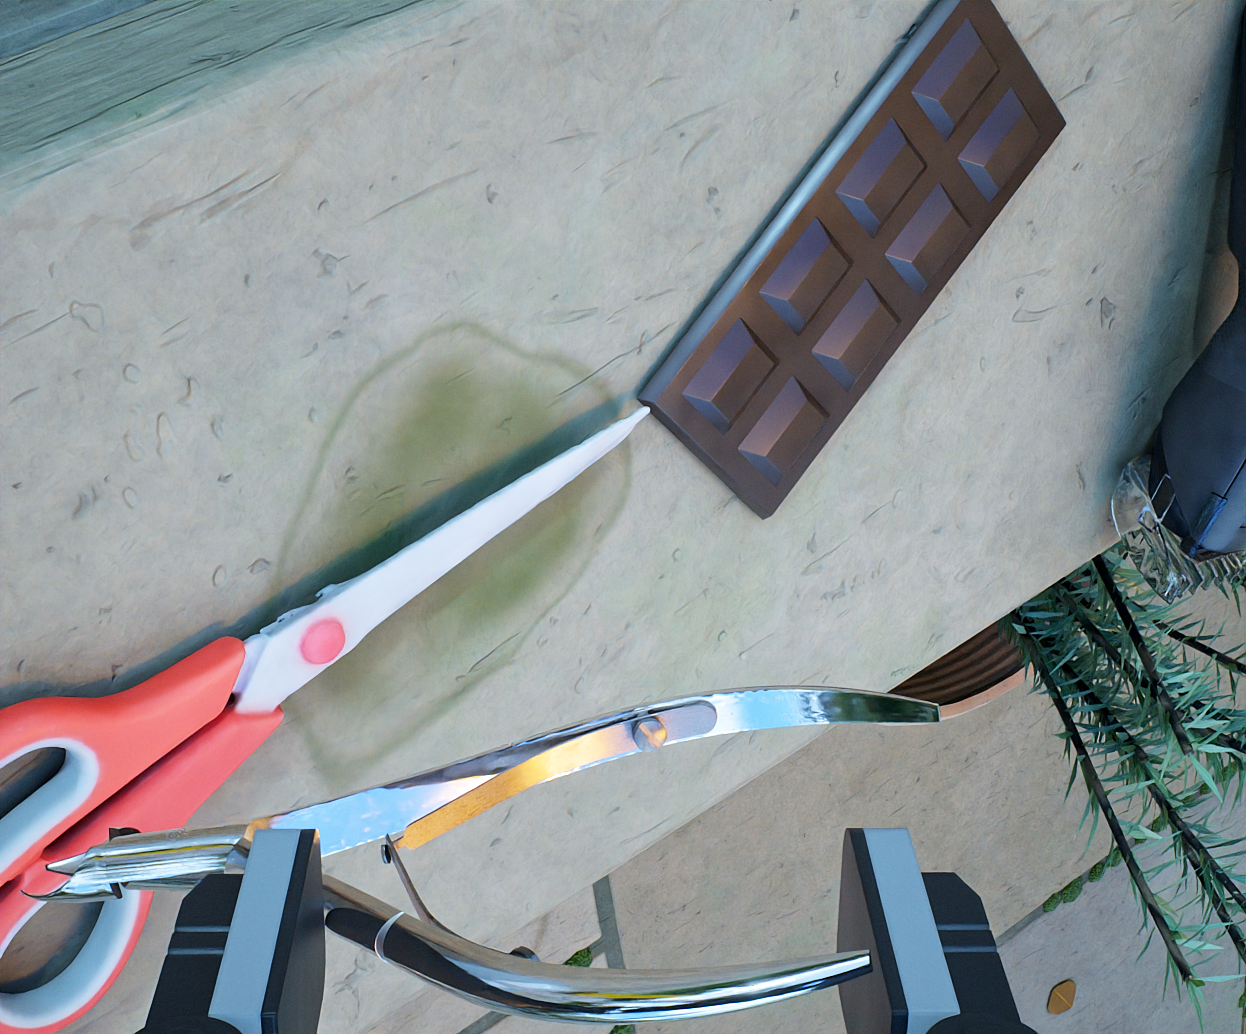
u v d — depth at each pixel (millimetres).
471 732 511
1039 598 984
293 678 456
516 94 440
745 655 565
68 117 396
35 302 392
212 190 405
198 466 430
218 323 418
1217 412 595
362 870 508
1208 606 1832
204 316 416
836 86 497
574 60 446
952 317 559
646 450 509
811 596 572
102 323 402
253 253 417
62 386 403
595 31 446
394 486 462
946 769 1682
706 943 1578
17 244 385
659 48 459
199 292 413
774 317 509
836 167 500
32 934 453
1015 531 618
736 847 1551
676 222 484
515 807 533
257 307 423
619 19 449
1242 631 1888
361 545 463
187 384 420
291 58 408
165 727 436
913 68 503
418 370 455
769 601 561
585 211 465
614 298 481
